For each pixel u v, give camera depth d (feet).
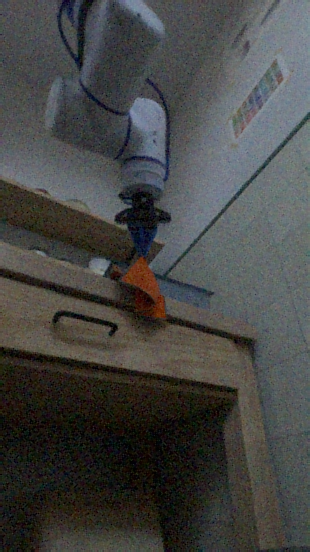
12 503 2.672
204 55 5.673
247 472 1.849
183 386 1.907
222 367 2.081
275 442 2.049
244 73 4.070
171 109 6.453
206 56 5.687
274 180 2.831
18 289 1.580
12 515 2.632
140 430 2.997
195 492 2.620
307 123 2.641
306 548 1.117
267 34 3.795
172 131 6.336
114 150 1.939
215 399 2.080
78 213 3.972
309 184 2.422
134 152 1.976
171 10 5.133
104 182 5.678
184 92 6.187
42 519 1.974
